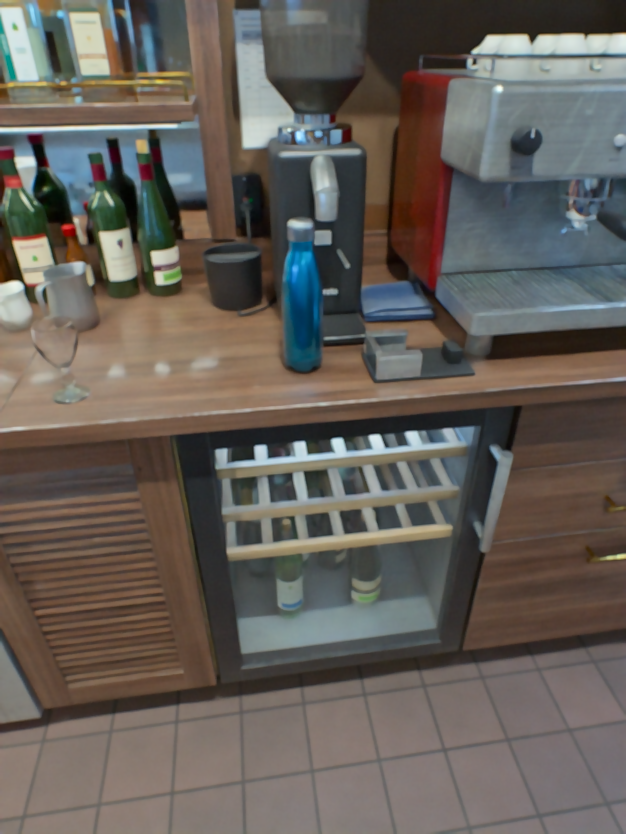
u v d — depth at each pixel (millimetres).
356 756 1290
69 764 1279
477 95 811
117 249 1189
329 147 961
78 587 1089
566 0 1185
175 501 993
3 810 1203
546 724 1348
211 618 1188
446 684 1434
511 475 1077
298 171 963
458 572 1221
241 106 1207
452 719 1359
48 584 1069
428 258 1078
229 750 1303
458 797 1218
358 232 1038
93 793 1229
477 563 1213
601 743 1310
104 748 1308
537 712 1372
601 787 1233
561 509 1154
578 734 1328
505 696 1406
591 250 1090
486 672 1460
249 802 1213
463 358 987
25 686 1232
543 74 922
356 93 1226
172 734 1334
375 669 1469
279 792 1229
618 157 834
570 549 1232
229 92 1191
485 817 1186
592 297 966
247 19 1123
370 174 1325
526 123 788
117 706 1391
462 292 994
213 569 1105
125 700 1404
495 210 1018
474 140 833
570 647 1519
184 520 1022
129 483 961
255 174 1284
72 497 964
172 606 1149
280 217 1005
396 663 1483
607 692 1413
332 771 1263
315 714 1372
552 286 1107
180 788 1237
